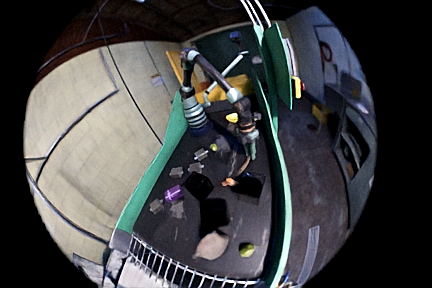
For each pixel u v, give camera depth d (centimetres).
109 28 65.6
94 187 74.1
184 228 31.9
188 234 29.6
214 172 48.1
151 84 165.8
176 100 83.3
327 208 44.7
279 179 30.3
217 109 95.1
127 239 31.0
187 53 33.8
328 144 94.6
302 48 121.7
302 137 134.8
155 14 113.7
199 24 195.2
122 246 26.5
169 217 37.2
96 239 21.2
